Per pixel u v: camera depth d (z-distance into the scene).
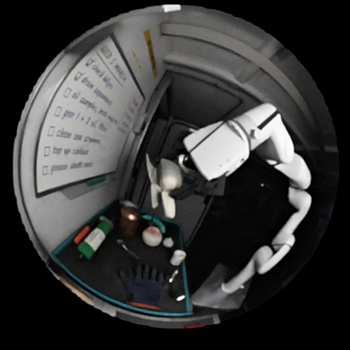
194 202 1.934
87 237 0.292
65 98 0.135
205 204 1.940
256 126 0.203
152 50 0.356
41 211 0.110
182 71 0.678
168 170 0.249
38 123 0.074
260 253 0.318
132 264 0.329
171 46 0.410
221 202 3.488
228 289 0.295
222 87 0.709
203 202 1.932
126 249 0.387
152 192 0.220
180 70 0.671
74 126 0.223
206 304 0.190
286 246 0.201
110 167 0.560
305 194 0.252
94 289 0.084
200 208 1.943
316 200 1.495
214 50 0.359
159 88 0.769
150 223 0.675
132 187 2.008
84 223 0.397
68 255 0.157
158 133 1.822
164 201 0.215
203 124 1.727
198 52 0.423
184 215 1.934
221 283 0.379
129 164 0.801
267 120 0.194
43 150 0.121
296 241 1.988
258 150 0.297
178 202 1.929
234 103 0.848
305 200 0.236
